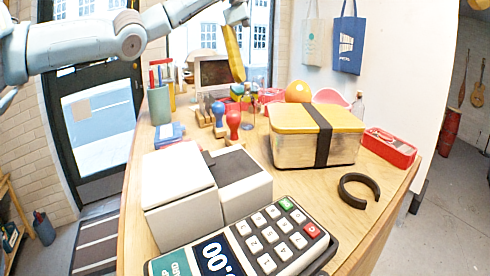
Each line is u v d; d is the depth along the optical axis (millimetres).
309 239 175
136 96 1265
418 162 374
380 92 1302
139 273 132
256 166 244
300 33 1842
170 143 363
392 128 1276
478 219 1251
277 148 309
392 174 331
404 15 1008
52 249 536
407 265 1026
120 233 162
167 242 151
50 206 653
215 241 161
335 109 402
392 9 1065
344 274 167
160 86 441
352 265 176
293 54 1993
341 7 1394
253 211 221
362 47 1286
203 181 170
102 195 1179
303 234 180
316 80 1806
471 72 2802
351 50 1357
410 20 985
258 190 217
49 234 559
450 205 1501
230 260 146
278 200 221
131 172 268
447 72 869
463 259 939
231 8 501
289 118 330
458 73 3078
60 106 739
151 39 377
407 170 344
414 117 1120
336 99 570
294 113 356
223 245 158
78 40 195
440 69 904
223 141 406
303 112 366
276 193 275
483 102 2607
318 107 404
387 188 293
